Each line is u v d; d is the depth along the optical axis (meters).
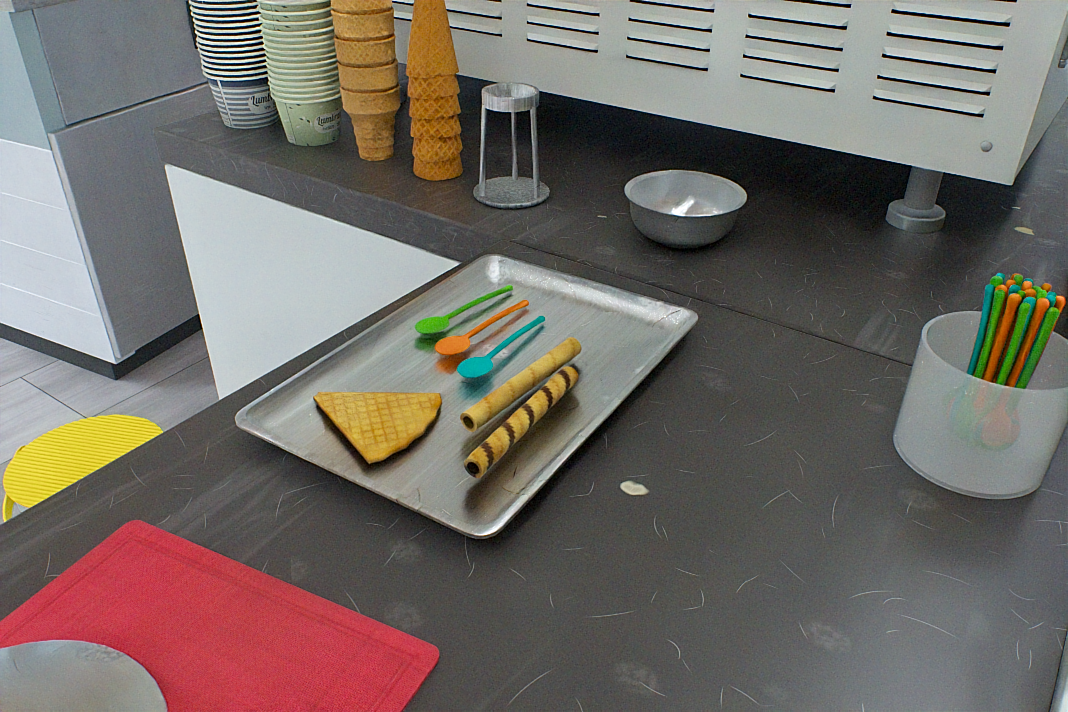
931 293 0.649
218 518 0.438
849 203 0.798
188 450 0.484
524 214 0.771
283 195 0.884
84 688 0.335
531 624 0.383
